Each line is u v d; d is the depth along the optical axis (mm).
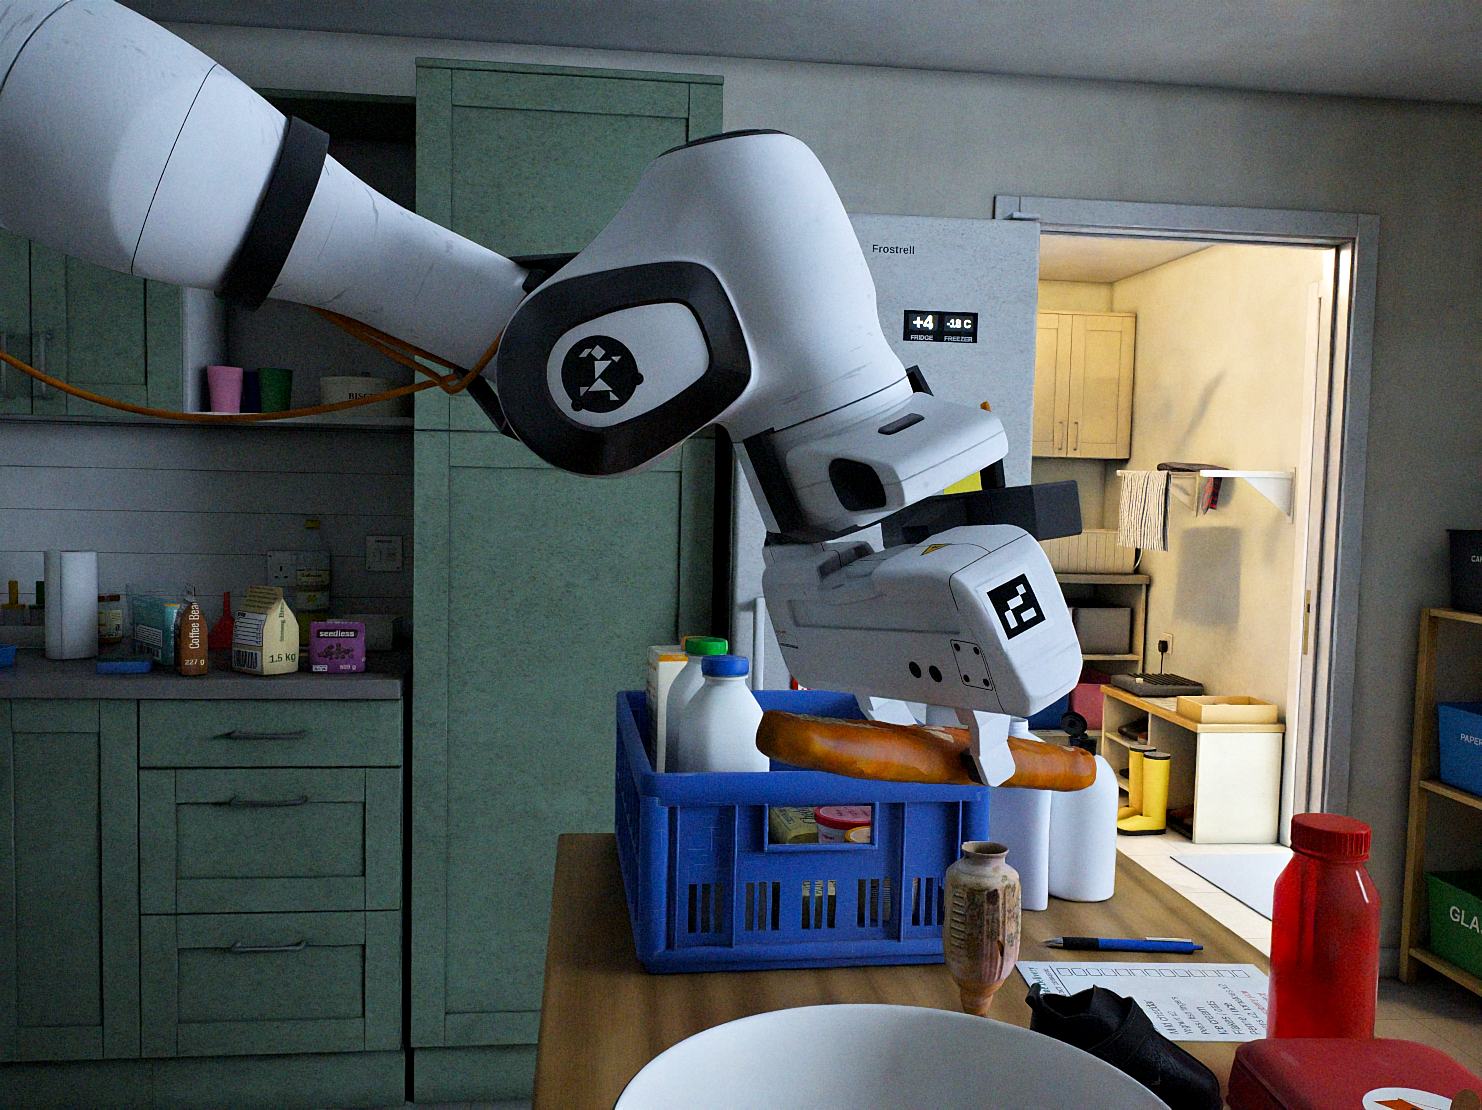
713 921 1023
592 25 2821
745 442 560
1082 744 1232
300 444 2950
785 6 2681
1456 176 3252
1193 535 5355
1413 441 3288
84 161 497
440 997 2503
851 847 1029
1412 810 3310
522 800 2502
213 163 522
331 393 2714
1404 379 3274
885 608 577
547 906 2522
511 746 2492
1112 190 3147
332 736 2433
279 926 2446
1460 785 3186
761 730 532
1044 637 516
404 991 2544
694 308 519
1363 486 3266
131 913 2411
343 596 2986
